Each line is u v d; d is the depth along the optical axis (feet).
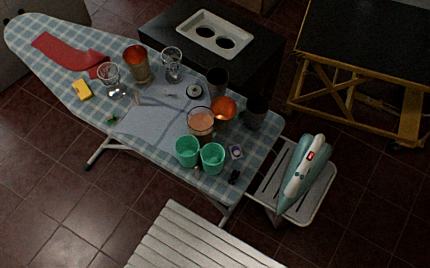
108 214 6.994
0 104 7.923
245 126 4.530
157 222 4.548
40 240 6.783
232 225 6.941
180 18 5.744
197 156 4.156
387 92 8.176
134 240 6.805
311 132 7.752
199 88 4.661
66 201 7.085
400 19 6.302
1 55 7.449
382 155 7.561
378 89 8.204
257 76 5.539
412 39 6.129
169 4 9.127
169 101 4.656
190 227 4.529
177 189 7.211
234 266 4.351
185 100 4.666
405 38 6.138
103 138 7.632
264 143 4.441
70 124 7.752
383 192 7.242
